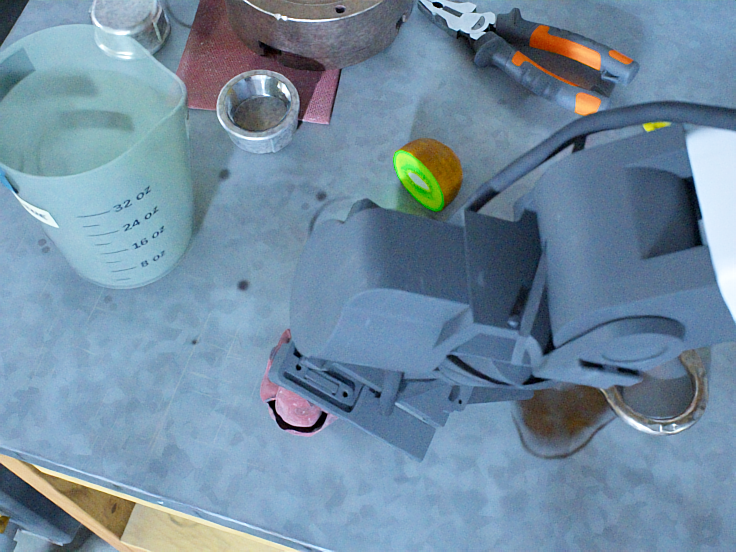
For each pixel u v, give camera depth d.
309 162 0.742
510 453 0.635
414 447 0.514
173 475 0.631
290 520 0.617
